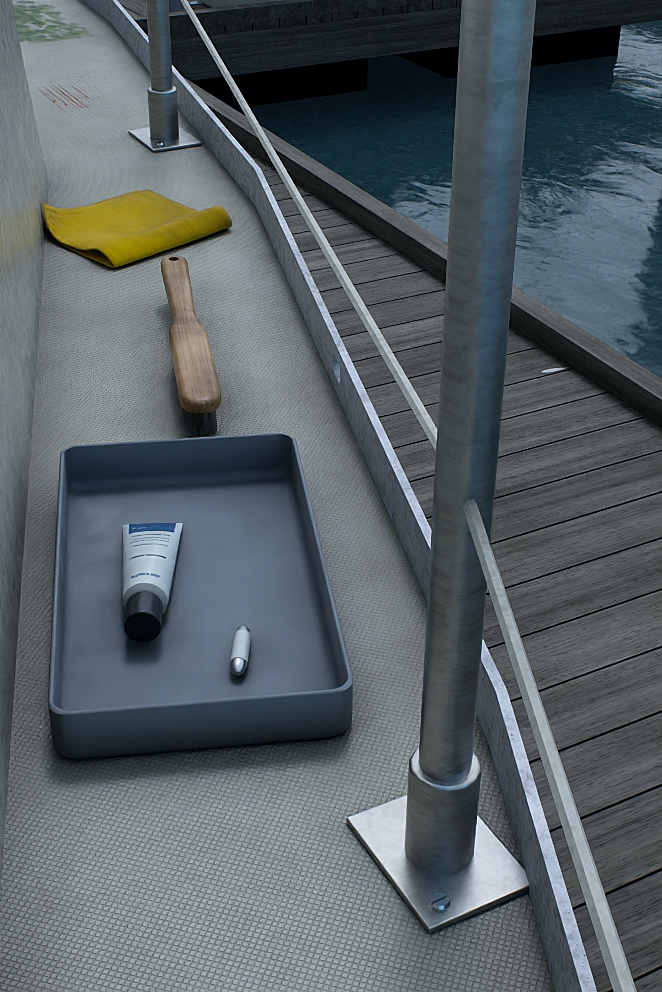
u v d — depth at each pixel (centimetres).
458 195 49.7
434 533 57.6
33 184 132.4
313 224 81.3
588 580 278.2
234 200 145.4
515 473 313.2
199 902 65.3
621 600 272.5
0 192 106.3
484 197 49.1
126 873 66.8
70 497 94.5
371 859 67.7
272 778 72.4
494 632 263.4
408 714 76.8
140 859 67.5
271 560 88.8
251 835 69.0
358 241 431.3
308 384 110.2
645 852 216.2
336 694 73.1
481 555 52.6
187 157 157.1
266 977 61.7
